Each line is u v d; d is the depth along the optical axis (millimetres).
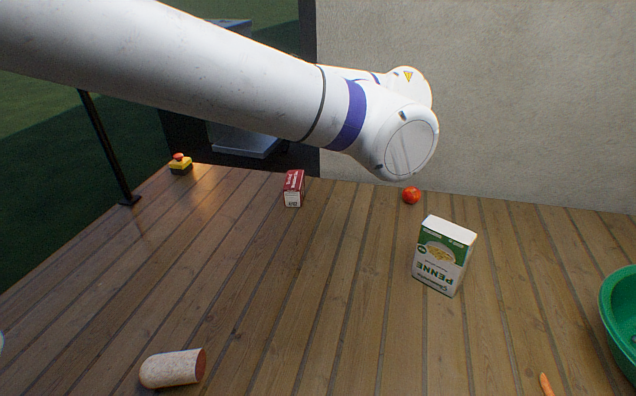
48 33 222
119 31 240
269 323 815
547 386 659
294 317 826
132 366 738
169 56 259
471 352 738
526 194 1214
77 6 225
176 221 1157
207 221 1151
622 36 893
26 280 956
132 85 262
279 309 847
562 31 920
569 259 952
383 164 383
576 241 1011
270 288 903
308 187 1305
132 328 816
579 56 942
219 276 944
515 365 711
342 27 1056
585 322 788
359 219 1132
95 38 234
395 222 1113
